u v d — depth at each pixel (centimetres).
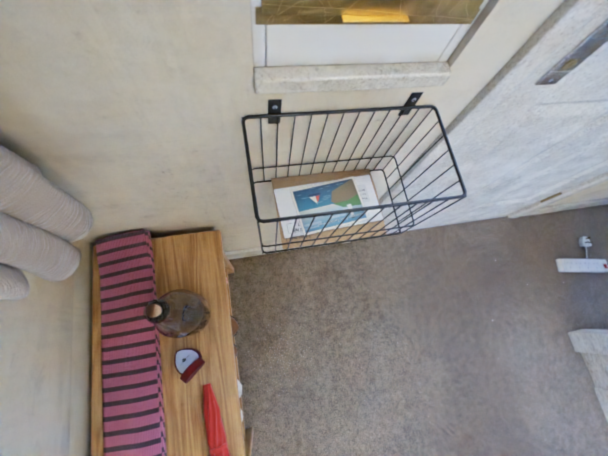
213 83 35.6
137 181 53.9
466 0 32.0
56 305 63.0
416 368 121.1
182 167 52.1
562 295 140.4
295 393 112.1
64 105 34.8
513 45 38.5
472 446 115.5
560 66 44.0
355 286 127.4
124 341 67.6
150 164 49.5
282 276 124.2
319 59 36.5
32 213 36.1
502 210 135.5
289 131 47.7
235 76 35.2
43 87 32.0
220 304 75.0
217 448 62.8
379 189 80.2
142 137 42.6
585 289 143.1
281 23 30.9
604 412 126.3
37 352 56.1
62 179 49.0
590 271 143.2
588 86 51.3
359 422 112.4
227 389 69.7
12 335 51.1
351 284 127.4
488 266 139.3
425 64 39.7
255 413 108.4
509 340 130.2
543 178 100.0
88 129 39.2
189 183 58.1
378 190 80.8
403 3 31.0
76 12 25.6
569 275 144.1
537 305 137.0
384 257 133.2
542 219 151.4
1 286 33.4
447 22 34.5
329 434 109.8
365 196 62.2
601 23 38.0
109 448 62.3
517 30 36.3
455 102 48.2
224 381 70.1
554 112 58.9
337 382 115.3
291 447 106.9
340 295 125.4
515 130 63.0
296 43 33.7
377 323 124.2
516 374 126.2
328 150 55.6
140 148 45.0
